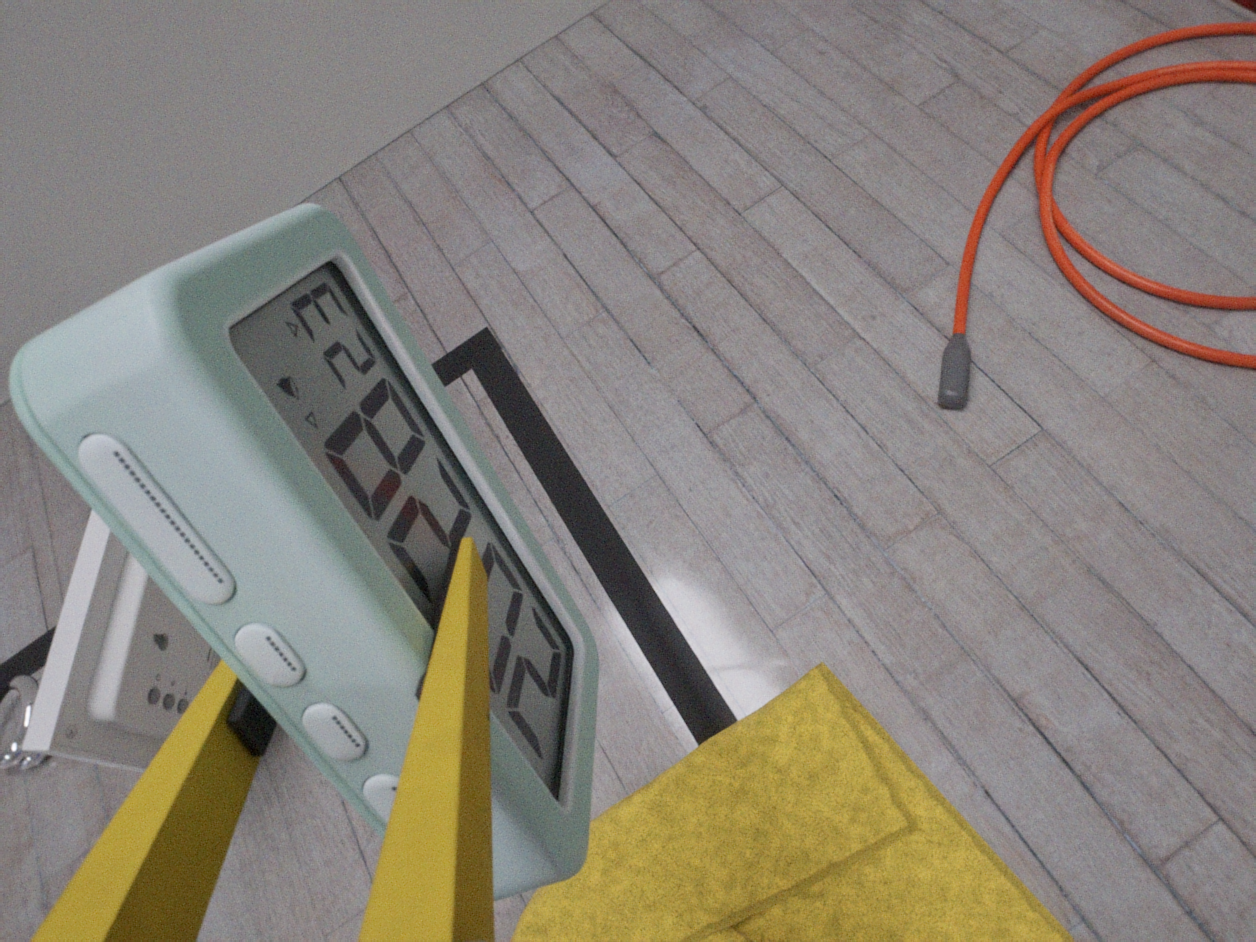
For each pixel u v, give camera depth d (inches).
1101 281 17.28
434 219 23.32
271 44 21.47
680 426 18.41
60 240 22.29
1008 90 20.08
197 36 20.42
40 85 19.40
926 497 16.29
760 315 19.11
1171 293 16.52
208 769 4.13
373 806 4.72
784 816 14.35
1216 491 14.92
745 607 16.29
